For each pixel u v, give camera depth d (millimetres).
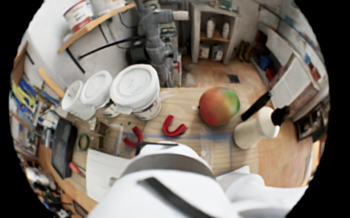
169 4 908
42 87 270
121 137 276
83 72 480
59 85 349
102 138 251
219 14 996
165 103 317
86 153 253
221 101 205
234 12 674
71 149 244
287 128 738
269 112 126
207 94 227
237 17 707
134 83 213
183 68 1445
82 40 405
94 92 220
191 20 1126
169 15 263
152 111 261
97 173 205
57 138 255
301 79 354
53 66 243
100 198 160
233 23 824
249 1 574
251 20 867
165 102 319
